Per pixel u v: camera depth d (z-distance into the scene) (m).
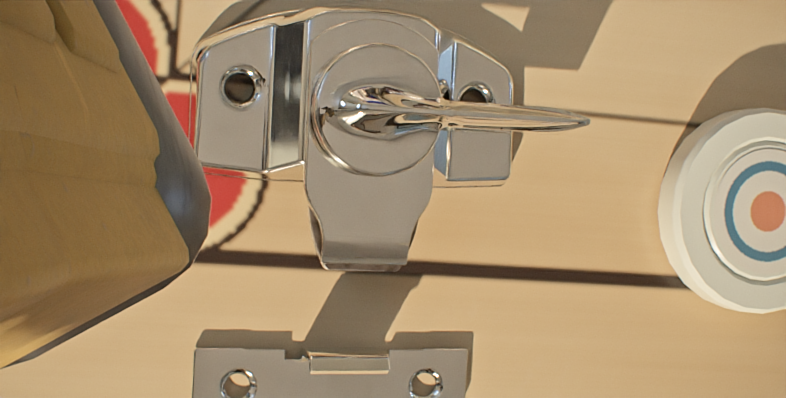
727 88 0.242
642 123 0.237
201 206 0.062
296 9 0.216
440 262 0.226
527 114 0.207
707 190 0.233
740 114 0.234
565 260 0.233
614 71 0.234
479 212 0.228
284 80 0.209
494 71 0.223
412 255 0.224
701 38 0.240
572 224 0.233
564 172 0.232
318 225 0.208
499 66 0.223
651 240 0.238
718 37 0.241
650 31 0.236
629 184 0.236
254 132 0.210
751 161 0.235
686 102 0.239
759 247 0.236
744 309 0.236
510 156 0.224
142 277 0.053
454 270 0.226
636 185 0.237
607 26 0.234
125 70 0.062
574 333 0.234
